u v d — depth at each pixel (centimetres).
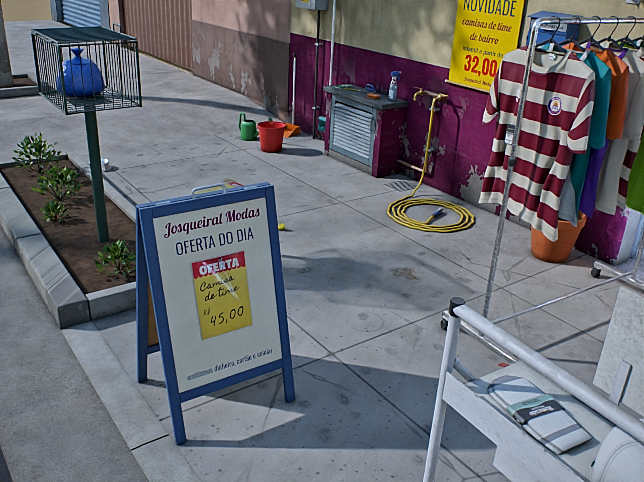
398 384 270.6
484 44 427.6
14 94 669.8
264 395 260.2
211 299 229.4
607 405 87.8
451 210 458.5
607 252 387.2
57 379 263.2
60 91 332.8
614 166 267.5
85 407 248.2
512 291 350.6
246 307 238.1
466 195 474.2
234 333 237.4
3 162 478.8
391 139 510.6
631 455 91.1
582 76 229.8
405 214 443.6
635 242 392.8
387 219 437.8
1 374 264.3
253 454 229.3
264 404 255.0
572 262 387.8
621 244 379.1
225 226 228.2
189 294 224.7
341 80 568.6
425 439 240.3
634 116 252.6
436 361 287.1
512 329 314.5
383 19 506.6
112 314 310.9
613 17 254.5
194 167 522.1
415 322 316.9
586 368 286.4
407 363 284.8
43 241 355.1
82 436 233.5
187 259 222.1
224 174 509.2
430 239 410.2
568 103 235.3
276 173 516.8
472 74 441.8
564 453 105.2
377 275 361.4
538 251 387.0
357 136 528.1
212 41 755.7
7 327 296.6
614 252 383.2
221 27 729.9
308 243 396.6
